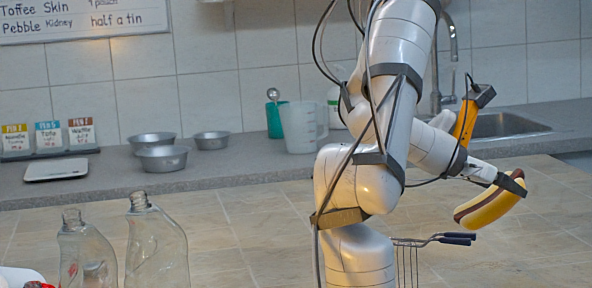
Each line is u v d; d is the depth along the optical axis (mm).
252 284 1758
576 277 1681
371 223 2092
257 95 3208
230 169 2673
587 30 3388
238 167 2691
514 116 3200
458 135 1657
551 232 1943
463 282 1695
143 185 2558
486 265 1774
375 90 1286
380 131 1200
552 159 2567
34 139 3097
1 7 2986
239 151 2908
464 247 1886
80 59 3076
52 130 3022
